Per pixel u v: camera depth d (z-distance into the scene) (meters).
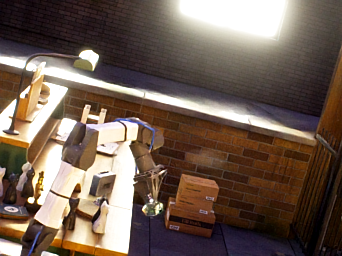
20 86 2.882
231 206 6.135
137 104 5.898
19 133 2.941
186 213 5.650
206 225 5.689
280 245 5.994
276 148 6.069
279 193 6.148
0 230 2.436
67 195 2.240
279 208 6.175
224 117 5.960
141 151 2.433
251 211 6.162
